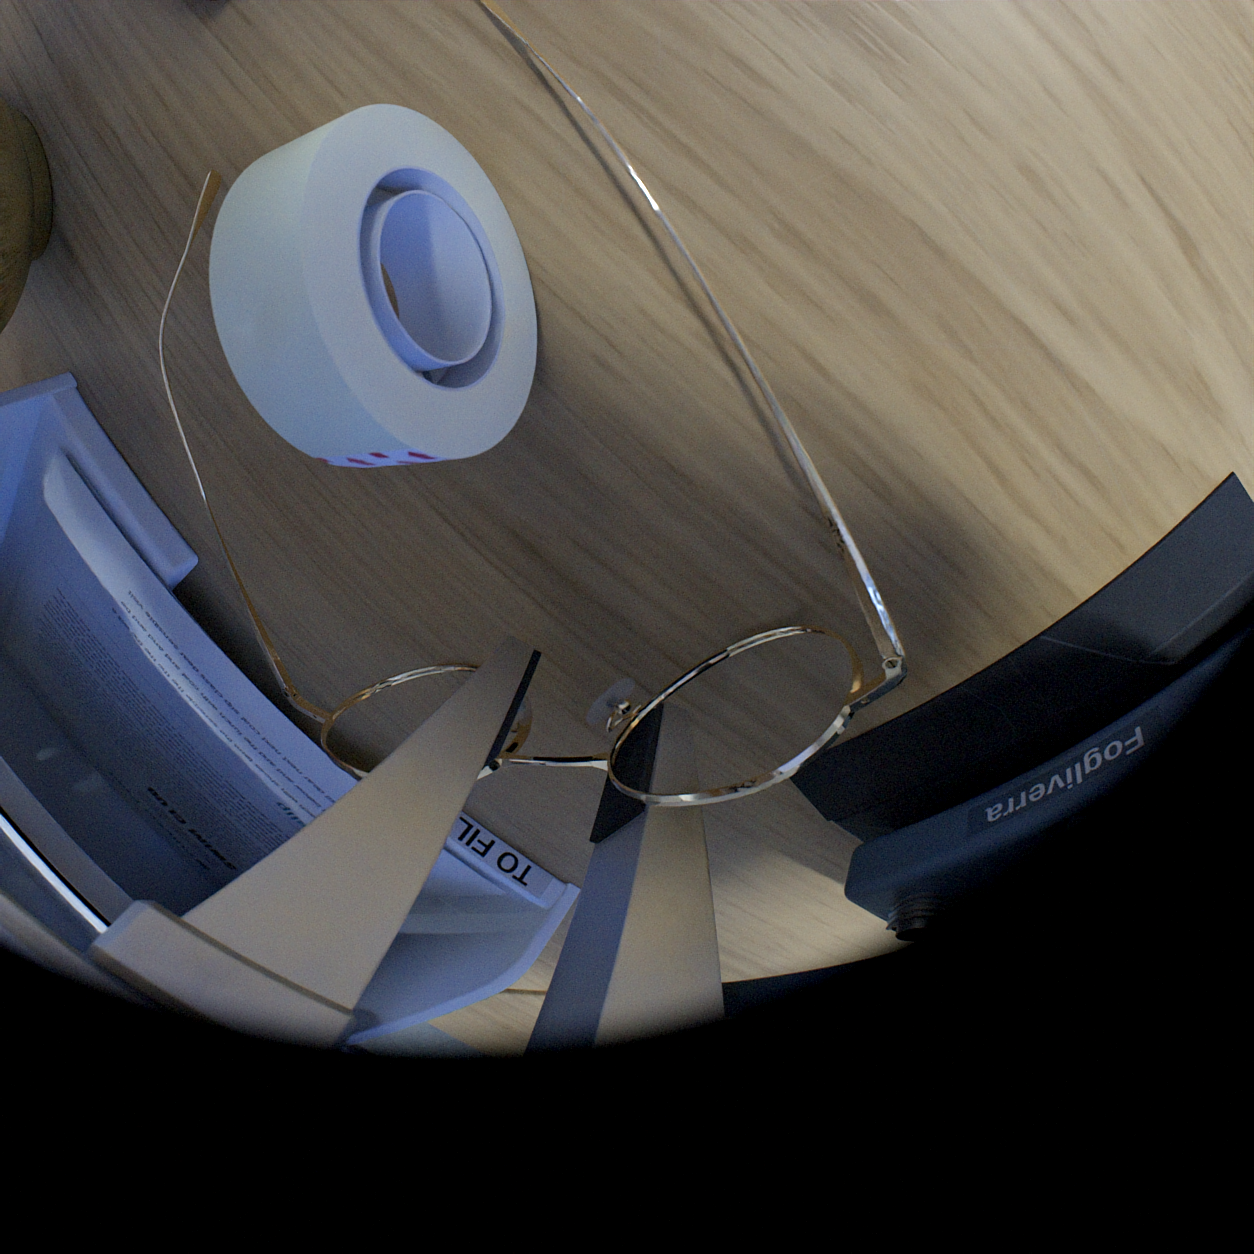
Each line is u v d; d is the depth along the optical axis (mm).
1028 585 82
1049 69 85
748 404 112
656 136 118
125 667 209
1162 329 73
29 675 289
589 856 129
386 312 97
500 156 133
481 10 133
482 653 142
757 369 85
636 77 120
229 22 165
